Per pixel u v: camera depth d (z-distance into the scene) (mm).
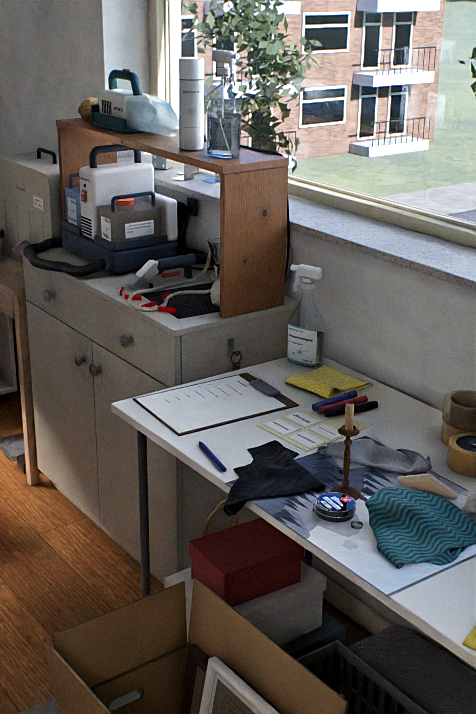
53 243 3145
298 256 2652
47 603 2829
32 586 2905
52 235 3207
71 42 3438
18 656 2612
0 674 2546
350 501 1840
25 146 3924
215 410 2255
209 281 2844
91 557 3049
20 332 3250
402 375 2415
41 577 2948
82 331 2907
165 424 2187
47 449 3320
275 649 1902
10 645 2654
